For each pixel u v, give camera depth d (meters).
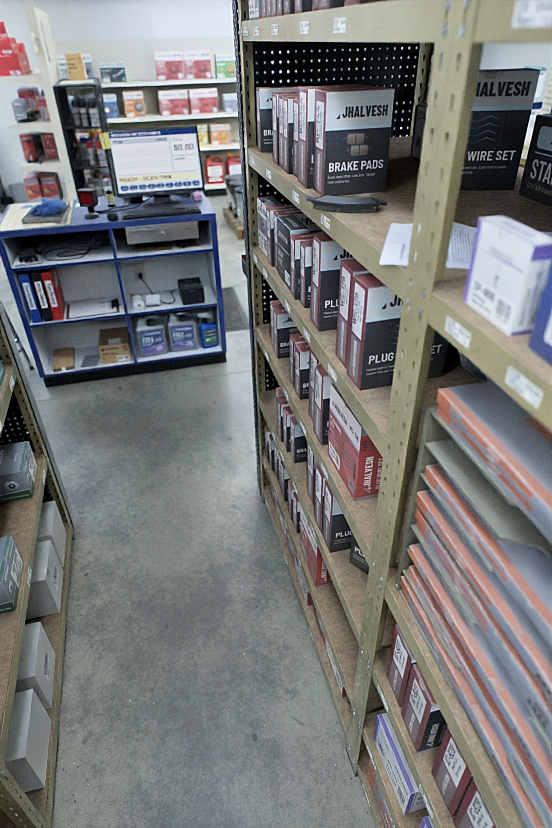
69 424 3.152
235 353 3.817
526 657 0.676
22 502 1.921
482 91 1.066
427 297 0.736
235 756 1.679
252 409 3.239
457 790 0.974
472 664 0.853
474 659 0.803
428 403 1.059
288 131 1.299
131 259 3.111
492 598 0.735
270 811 1.558
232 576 2.240
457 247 0.868
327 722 1.756
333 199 1.070
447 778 1.009
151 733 1.740
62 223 2.954
